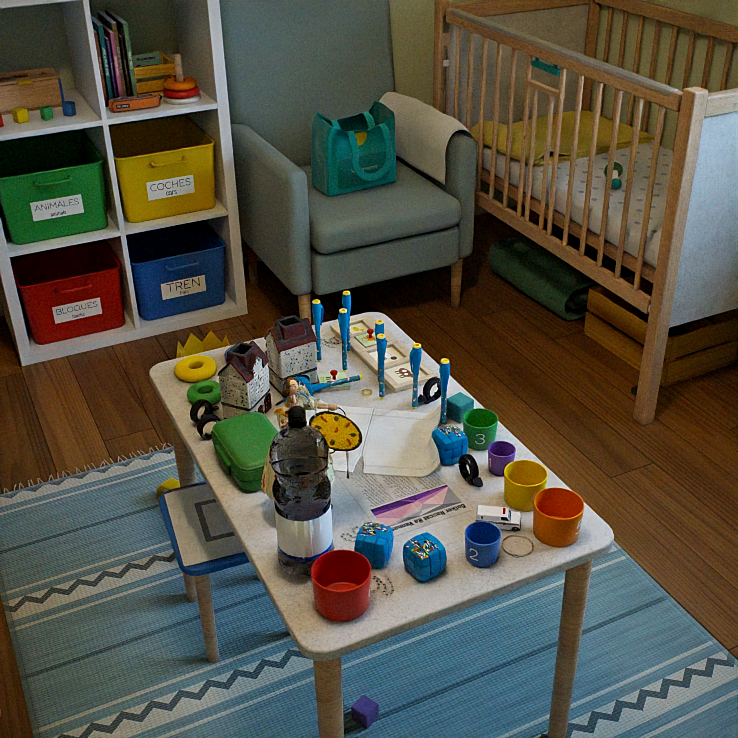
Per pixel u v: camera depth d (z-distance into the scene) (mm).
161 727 1910
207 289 3292
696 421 2784
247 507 1671
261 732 1897
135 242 3444
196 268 3231
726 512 2444
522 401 2883
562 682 1777
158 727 1910
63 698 1973
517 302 3415
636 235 2682
